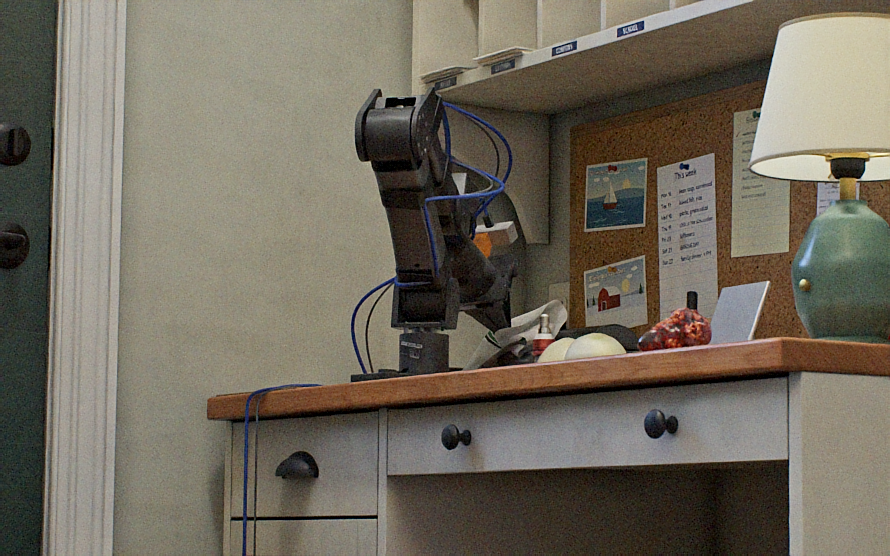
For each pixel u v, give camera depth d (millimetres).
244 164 3485
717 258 3301
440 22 3608
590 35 3207
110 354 3313
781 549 3147
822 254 2517
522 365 2703
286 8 3545
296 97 3541
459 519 3047
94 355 3313
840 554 2347
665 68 3333
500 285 3268
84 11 3353
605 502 3170
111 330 3317
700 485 3257
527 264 3729
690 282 3346
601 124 3558
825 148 2479
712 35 3117
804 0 2915
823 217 2544
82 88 3341
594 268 3545
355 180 3582
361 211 3583
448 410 2883
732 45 3177
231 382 3442
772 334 3190
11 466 3257
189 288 3419
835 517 2348
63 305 3302
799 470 2334
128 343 3361
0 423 3254
